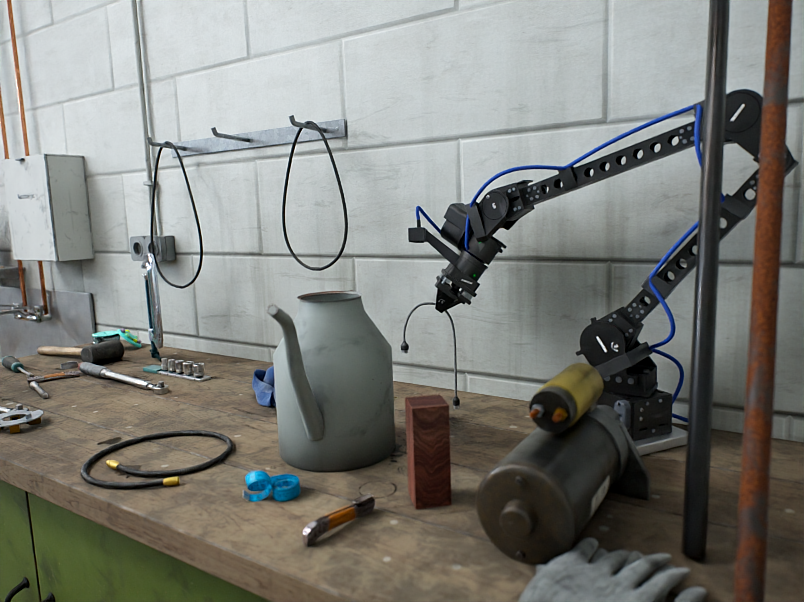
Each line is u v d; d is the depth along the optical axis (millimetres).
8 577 1221
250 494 869
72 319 2171
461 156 1269
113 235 1989
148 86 1789
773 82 688
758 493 582
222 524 795
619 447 792
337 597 643
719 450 974
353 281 1472
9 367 1650
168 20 1702
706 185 759
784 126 673
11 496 1161
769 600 608
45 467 1000
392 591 644
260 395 1302
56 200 1949
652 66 1046
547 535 658
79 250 2018
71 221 1992
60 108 2057
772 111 679
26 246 2048
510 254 1237
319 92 1447
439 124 1285
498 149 1220
